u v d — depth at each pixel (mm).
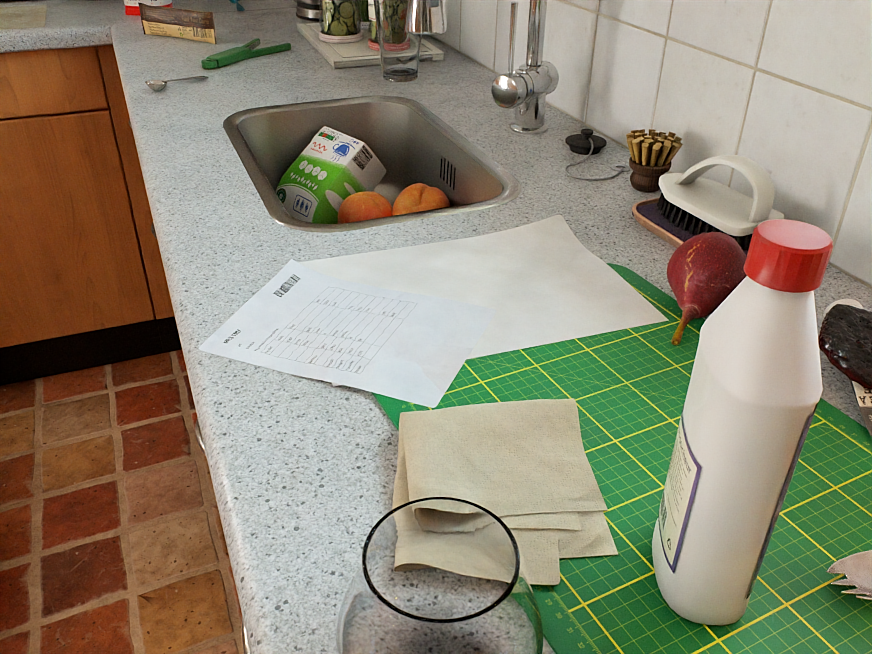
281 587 434
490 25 1345
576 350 630
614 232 825
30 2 1850
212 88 1261
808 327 331
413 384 587
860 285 733
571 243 799
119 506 1693
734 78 838
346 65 1375
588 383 592
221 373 603
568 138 1036
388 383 588
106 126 1776
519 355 623
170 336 2163
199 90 1251
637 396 579
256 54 1433
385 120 1231
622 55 1014
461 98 1231
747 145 840
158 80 1252
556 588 431
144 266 2001
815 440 540
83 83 1713
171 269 749
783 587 434
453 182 1121
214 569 1553
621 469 513
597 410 565
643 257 777
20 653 1389
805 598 428
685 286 659
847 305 618
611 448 530
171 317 2135
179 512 1681
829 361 587
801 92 760
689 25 887
